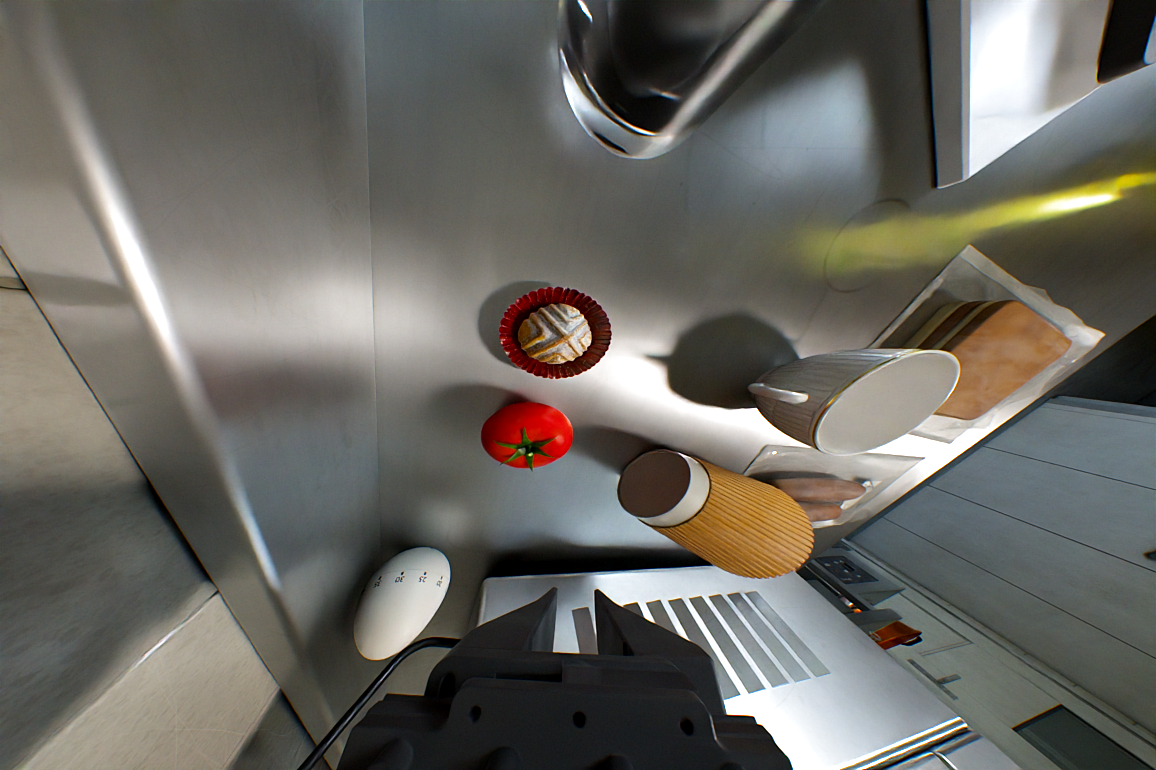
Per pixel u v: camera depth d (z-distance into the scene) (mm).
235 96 56
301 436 99
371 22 85
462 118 100
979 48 107
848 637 268
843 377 133
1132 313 234
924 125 128
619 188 120
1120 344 1608
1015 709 1215
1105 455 1467
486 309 138
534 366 155
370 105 94
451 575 269
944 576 1866
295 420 95
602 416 191
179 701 99
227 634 113
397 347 140
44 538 58
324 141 80
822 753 177
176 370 58
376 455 171
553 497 231
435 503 209
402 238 116
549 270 133
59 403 56
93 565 67
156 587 82
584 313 146
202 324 60
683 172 121
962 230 161
